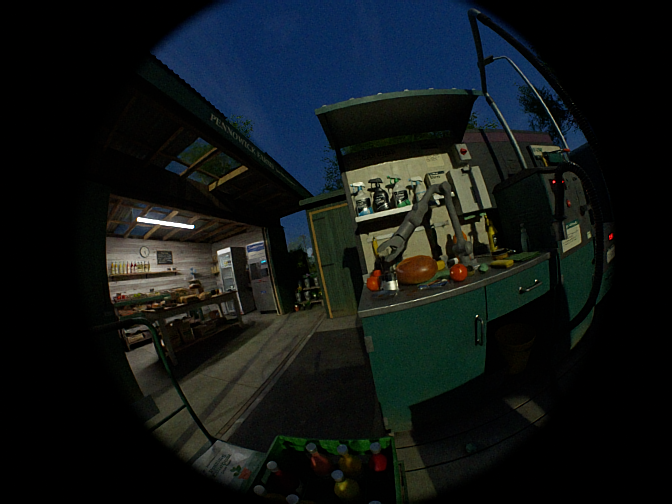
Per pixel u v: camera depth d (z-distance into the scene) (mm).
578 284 474
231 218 2955
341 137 1249
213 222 3831
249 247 4344
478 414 552
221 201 2730
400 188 1137
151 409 253
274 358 1850
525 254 628
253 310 4785
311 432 740
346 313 3141
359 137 1297
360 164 1294
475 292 594
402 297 694
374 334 649
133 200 1135
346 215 3231
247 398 1072
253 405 994
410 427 584
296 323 3164
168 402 739
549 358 479
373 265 1244
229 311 4347
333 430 750
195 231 3941
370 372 1359
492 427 416
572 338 444
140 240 2687
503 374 579
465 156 1099
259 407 976
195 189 2136
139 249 2630
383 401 620
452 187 1103
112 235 1920
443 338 604
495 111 1024
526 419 324
